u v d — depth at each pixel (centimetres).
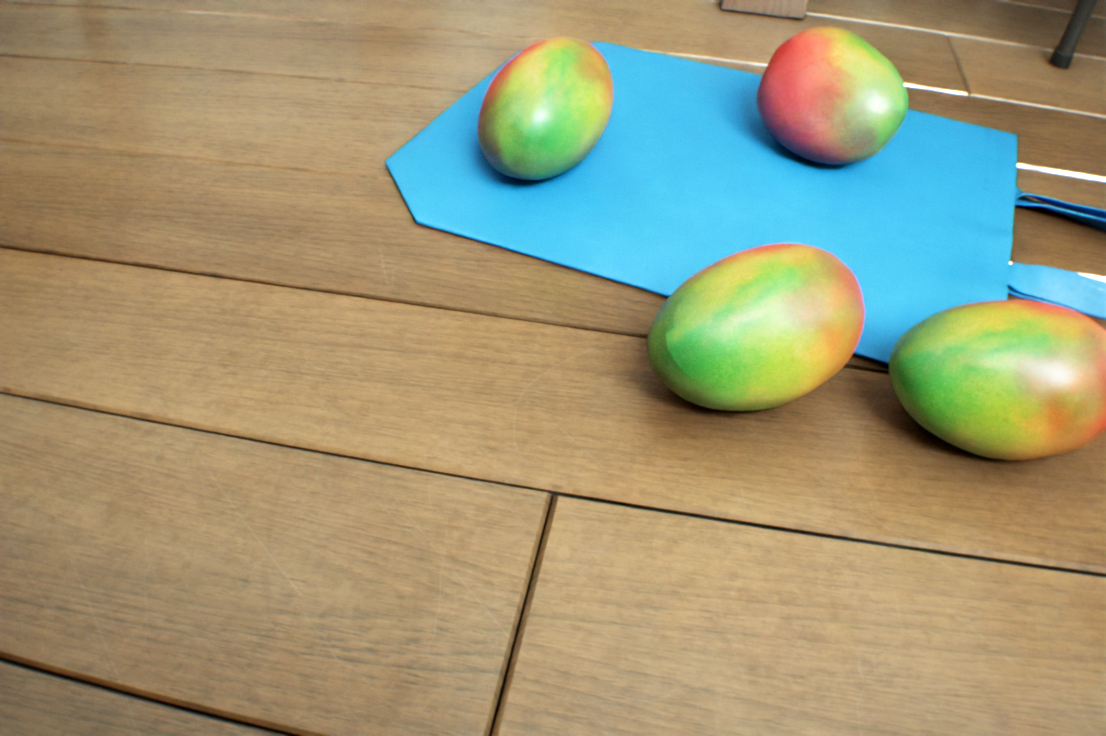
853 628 41.6
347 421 50.3
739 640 41.1
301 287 59.2
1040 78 88.1
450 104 78.0
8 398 50.6
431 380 52.9
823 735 37.7
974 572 44.1
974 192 68.6
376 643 40.4
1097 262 64.3
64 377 52.0
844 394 53.2
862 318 48.0
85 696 37.6
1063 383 42.7
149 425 49.5
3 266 59.8
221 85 80.1
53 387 51.4
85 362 53.0
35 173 68.7
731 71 83.7
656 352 47.1
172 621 40.6
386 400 51.6
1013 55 92.0
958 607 42.5
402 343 55.2
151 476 46.9
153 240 62.4
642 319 57.6
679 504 46.8
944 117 80.0
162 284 58.8
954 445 48.1
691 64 84.4
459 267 60.9
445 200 65.6
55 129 74.0
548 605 42.2
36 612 40.5
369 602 42.0
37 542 43.4
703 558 44.4
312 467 47.8
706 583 43.3
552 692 38.9
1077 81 88.2
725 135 72.6
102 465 47.3
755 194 66.2
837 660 40.4
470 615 41.7
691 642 40.9
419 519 45.6
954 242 63.3
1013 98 84.1
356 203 66.2
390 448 49.0
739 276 46.2
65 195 66.4
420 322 56.7
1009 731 37.8
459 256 61.8
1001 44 94.1
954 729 37.9
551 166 62.7
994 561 45.5
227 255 61.3
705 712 38.4
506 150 61.0
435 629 41.1
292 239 62.8
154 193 66.7
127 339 54.7
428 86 80.5
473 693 38.8
